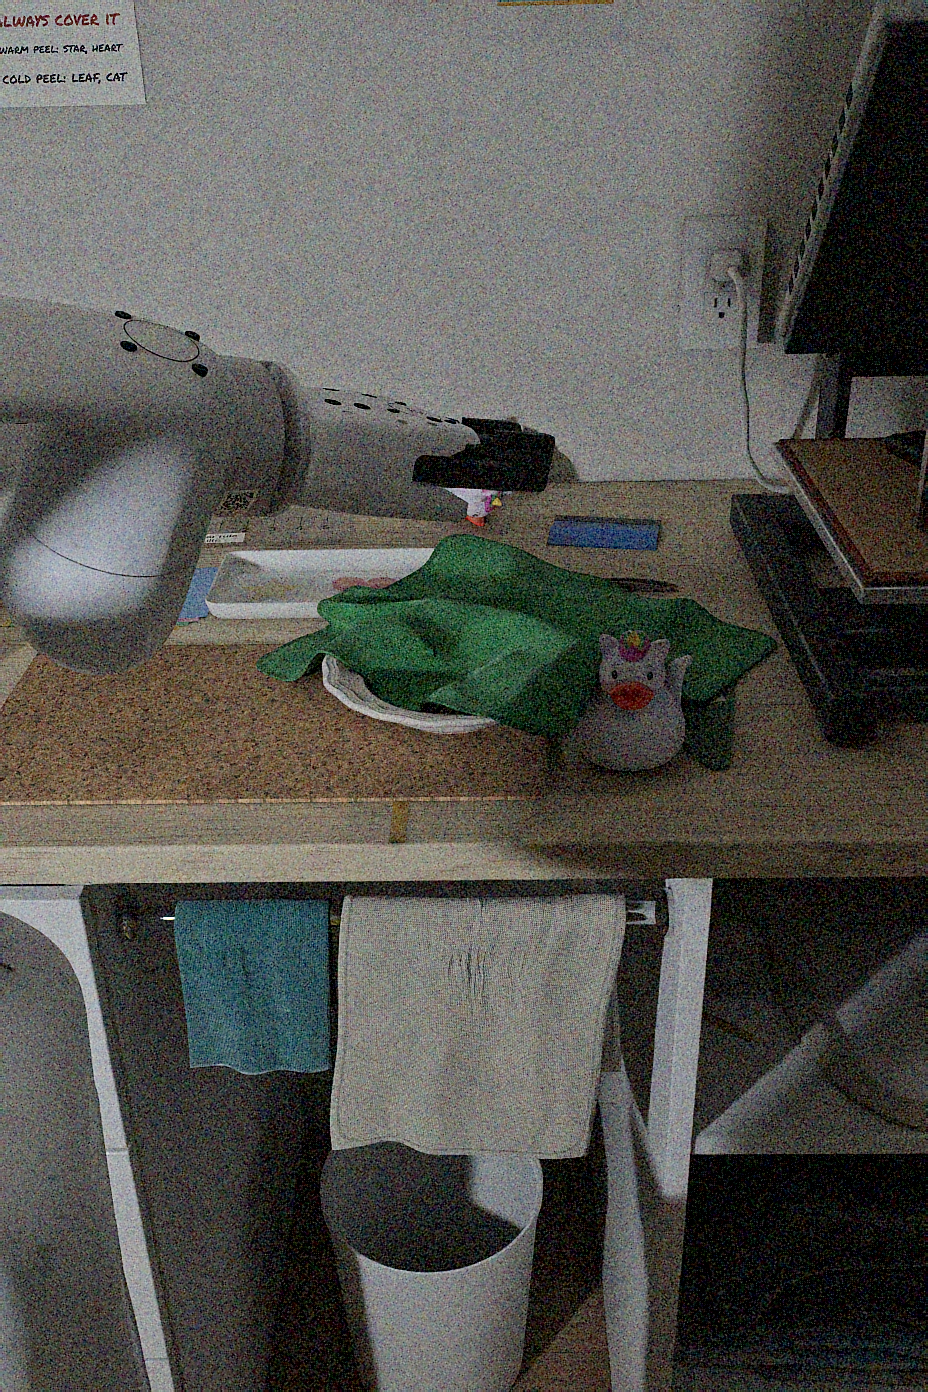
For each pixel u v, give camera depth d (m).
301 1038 0.956
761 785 0.851
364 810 0.836
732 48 1.184
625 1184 1.270
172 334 0.497
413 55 1.191
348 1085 0.976
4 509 0.543
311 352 1.318
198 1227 1.147
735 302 1.255
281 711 0.945
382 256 1.273
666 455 1.362
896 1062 1.020
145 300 1.296
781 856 0.801
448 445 0.652
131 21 1.180
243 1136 1.356
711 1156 1.249
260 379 0.611
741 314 1.153
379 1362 1.385
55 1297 0.394
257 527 1.277
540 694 0.862
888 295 0.976
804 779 0.857
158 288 1.291
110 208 1.256
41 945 0.497
